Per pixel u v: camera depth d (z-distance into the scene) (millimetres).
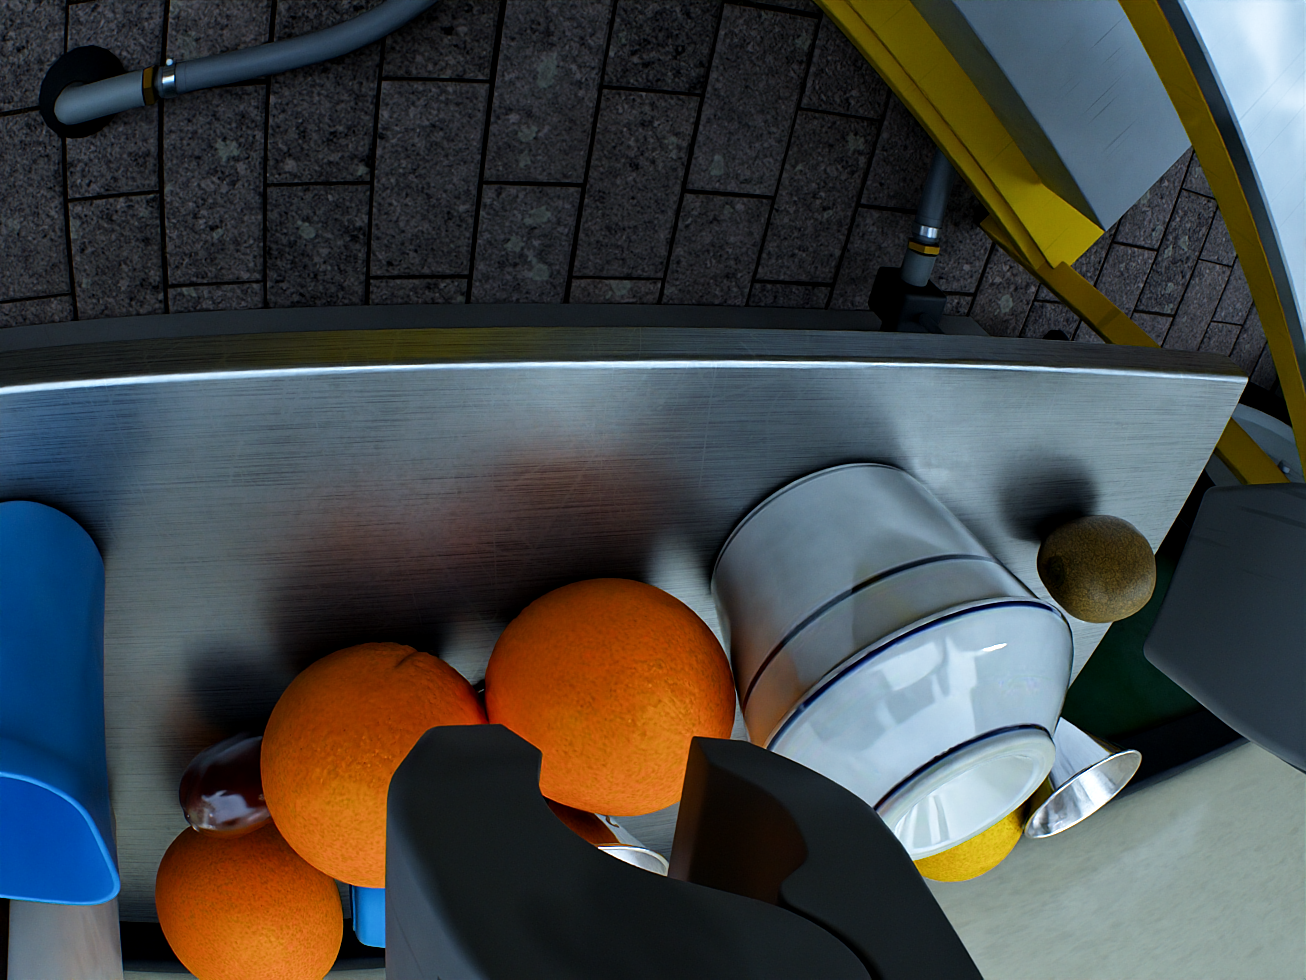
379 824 247
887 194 984
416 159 817
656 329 276
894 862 135
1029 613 251
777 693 263
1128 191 746
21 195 693
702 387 274
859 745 244
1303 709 214
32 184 692
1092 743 383
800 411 291
